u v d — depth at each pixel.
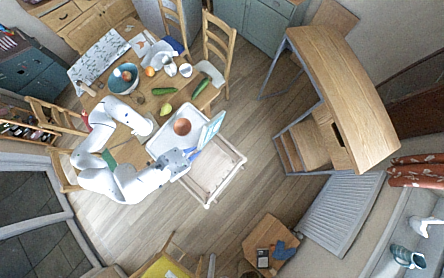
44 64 1.392
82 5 1.315
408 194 0.660
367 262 0.608
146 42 1.093
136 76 0.996
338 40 0.838
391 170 0.766
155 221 1.511
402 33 0.911
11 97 1.572
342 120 0.712
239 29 1.890
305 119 1.761
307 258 1.053
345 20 1.130
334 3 1.098
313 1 1.252
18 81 1.323
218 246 1.467
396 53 1.003
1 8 1.235
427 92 0.663
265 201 1.564
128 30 1.133
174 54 1.014
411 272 0.564
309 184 1.601
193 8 1.610
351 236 0.802
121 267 1.390
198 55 1.943
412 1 0.817
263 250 1.165
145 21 1.610
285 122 1.750
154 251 1.444
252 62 1.924
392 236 0.613
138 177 0.382
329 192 1.344
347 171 0.743
